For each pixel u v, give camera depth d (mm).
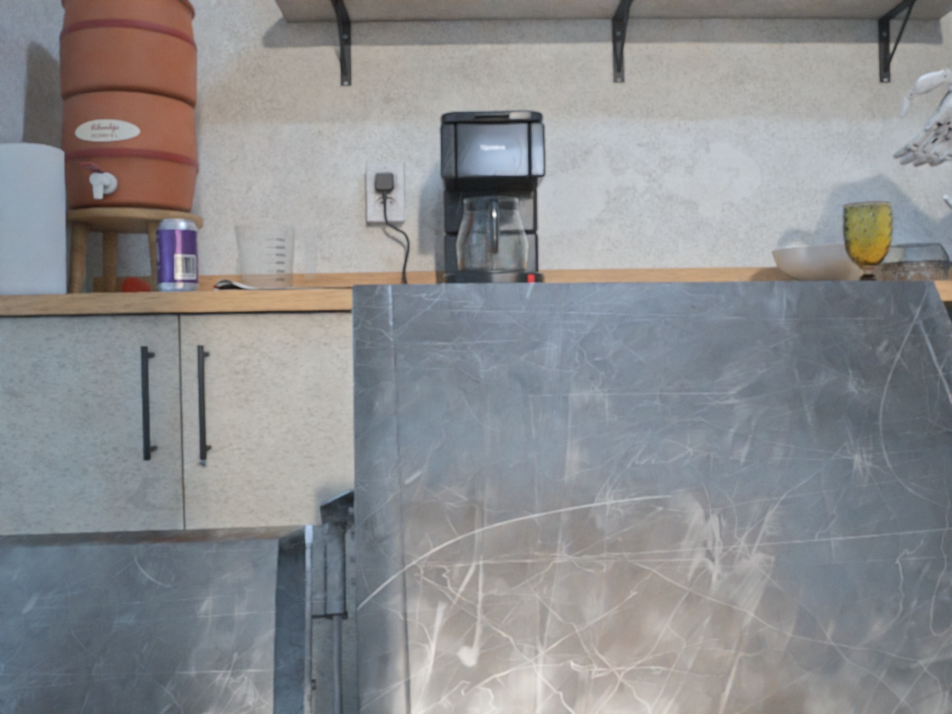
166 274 1418
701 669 591
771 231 1841
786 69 1835
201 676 985
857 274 1595
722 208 1839
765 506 659
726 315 748
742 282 769
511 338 715
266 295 1314
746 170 1838
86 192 1492
